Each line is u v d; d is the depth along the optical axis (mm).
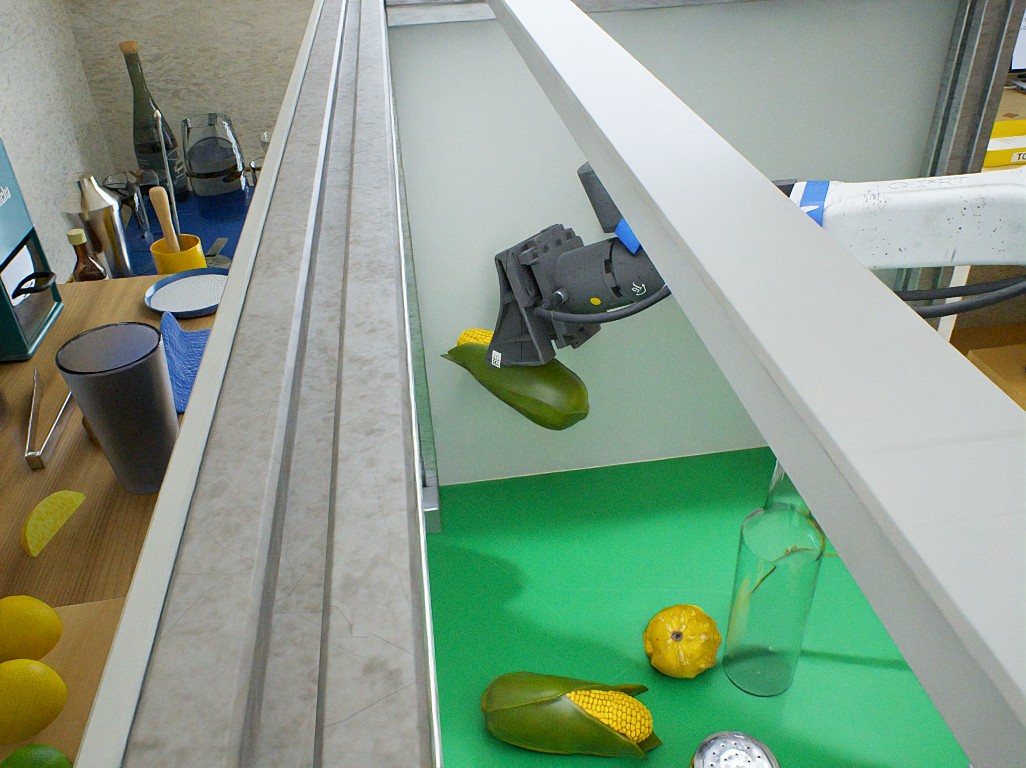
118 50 1755
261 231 254
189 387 974
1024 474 125
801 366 151
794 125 825
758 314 167
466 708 756
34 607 649
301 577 148
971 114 801
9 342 1020
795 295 173
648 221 220
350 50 487
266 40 1781
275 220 258
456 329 897
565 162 814
